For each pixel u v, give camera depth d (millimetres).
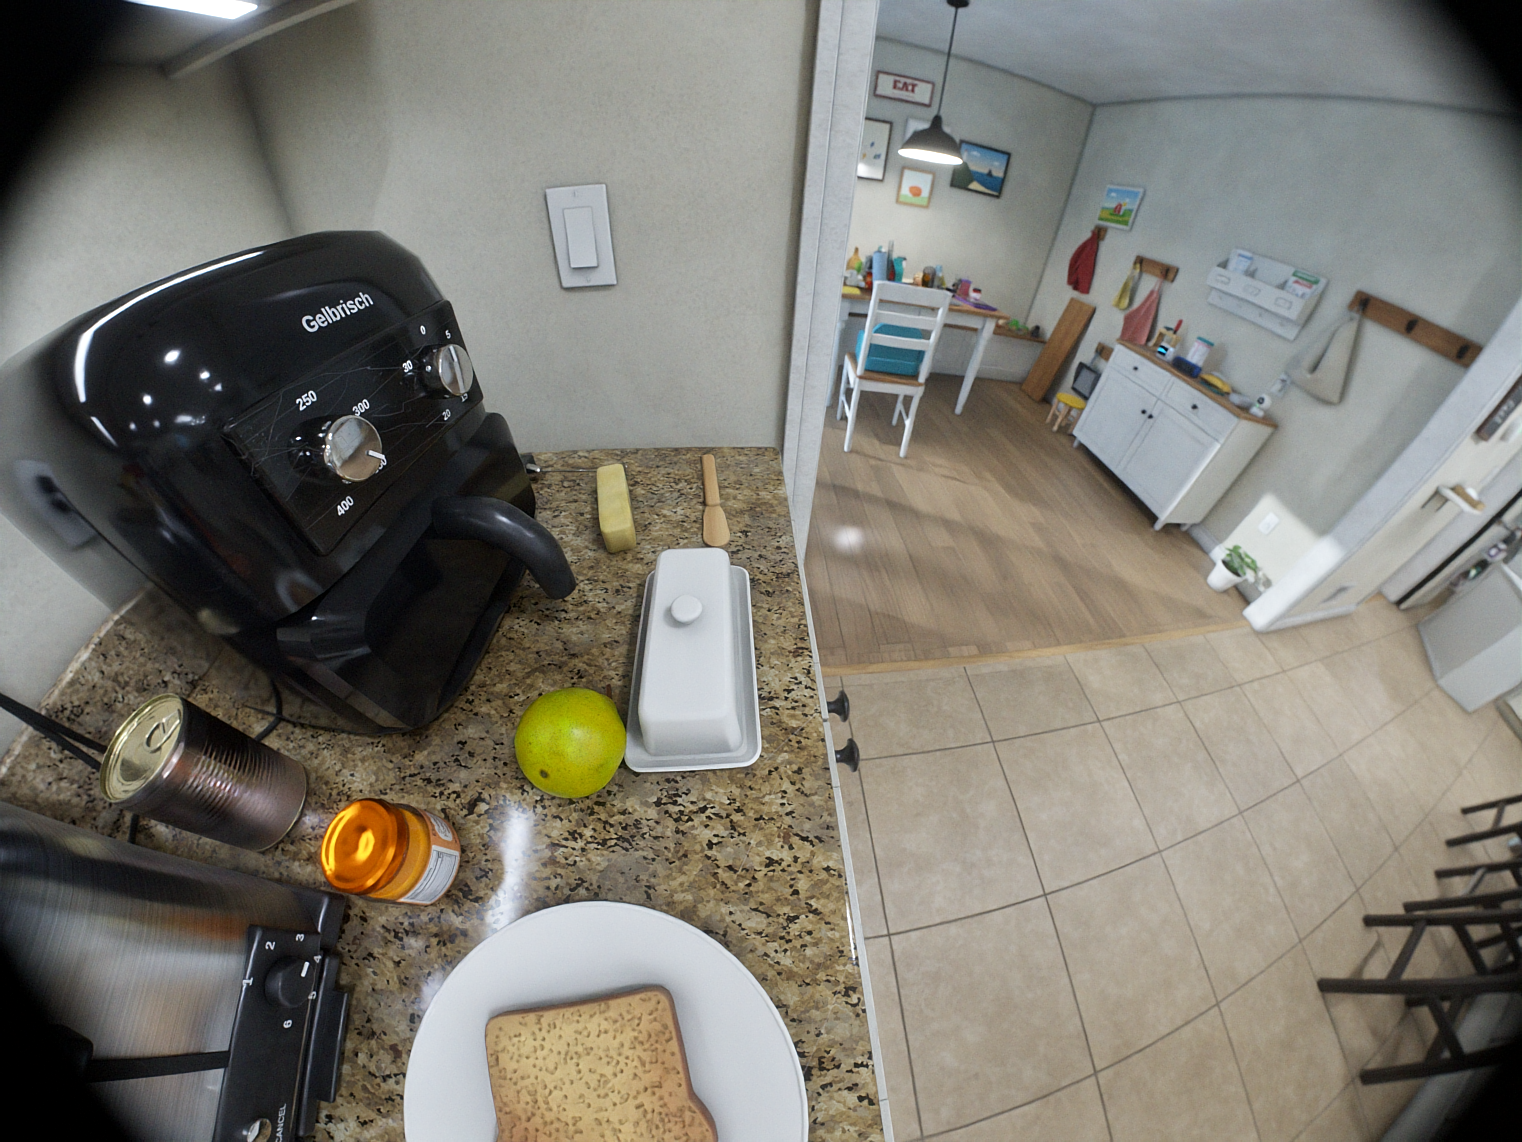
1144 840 966
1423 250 687
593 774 215
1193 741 1187
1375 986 444
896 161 2494
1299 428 1405
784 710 301
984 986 742
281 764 194
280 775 188
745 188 382
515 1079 121
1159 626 1568
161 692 198
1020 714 1263
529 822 228
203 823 133
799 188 387
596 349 497
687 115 321
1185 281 1880
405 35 203
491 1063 123
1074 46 1394
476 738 260
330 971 131
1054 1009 691
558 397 538
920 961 788
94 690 140
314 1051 101
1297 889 790
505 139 305
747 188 382
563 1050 135
